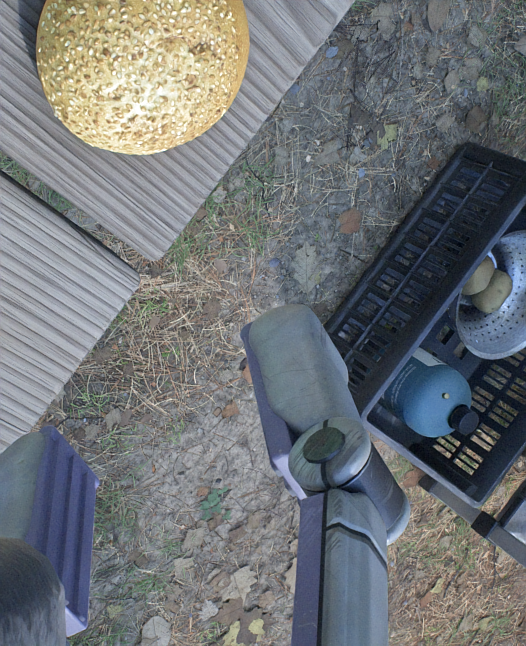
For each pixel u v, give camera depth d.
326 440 0.141
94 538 1.366
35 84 0.352
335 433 0.141
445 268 1.329
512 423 1.495
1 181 0.359
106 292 0.395
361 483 0.139
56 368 0.396
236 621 1.549
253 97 0.395
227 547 1.487
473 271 1.295
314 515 0.134
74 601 0.160
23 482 0.171
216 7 0.339
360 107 1.326
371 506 0.138
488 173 1.365
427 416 1.343
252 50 0.388
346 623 0.120
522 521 1.529
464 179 1.458
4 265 0.370
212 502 1.442
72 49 0.327
